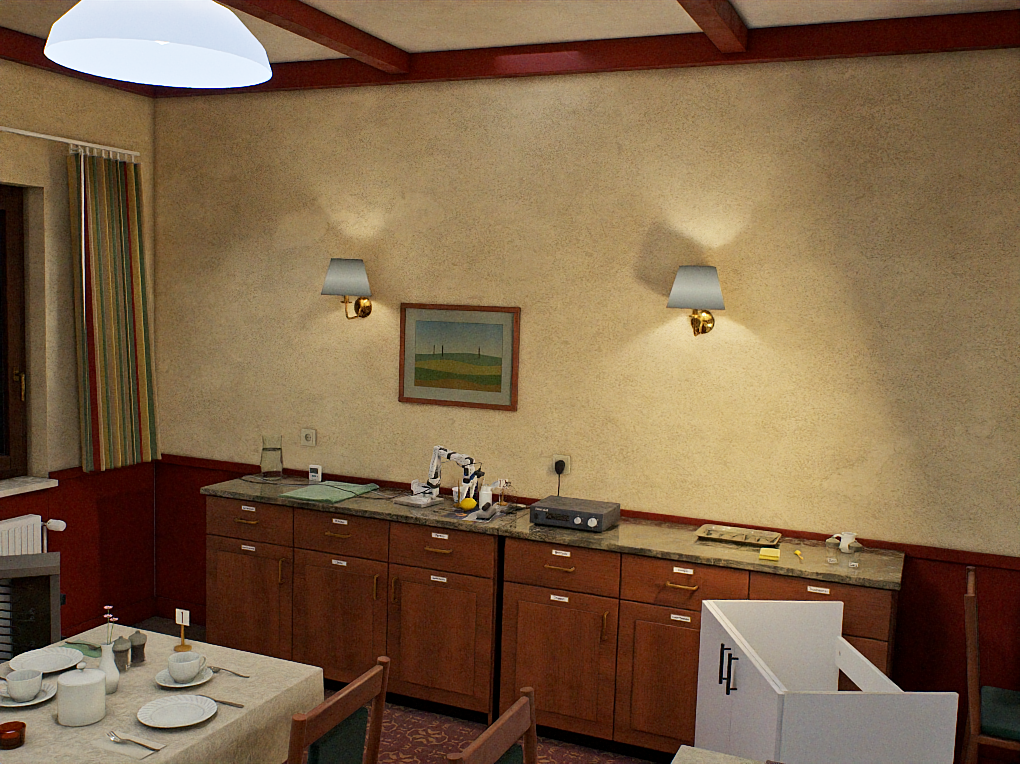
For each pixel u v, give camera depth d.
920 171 3.751
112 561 5.135
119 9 1.927
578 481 4.399
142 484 5.293
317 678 2.807
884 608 3.467
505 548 4.034
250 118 4.942
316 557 4.408
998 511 3.736
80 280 4.582
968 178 3.688
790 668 3.457
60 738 2.341
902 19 3.671
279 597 4.505
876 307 3.851
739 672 2.978
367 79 4.583
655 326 4.205
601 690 3.915
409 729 4.144
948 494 3.801
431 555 4.174
